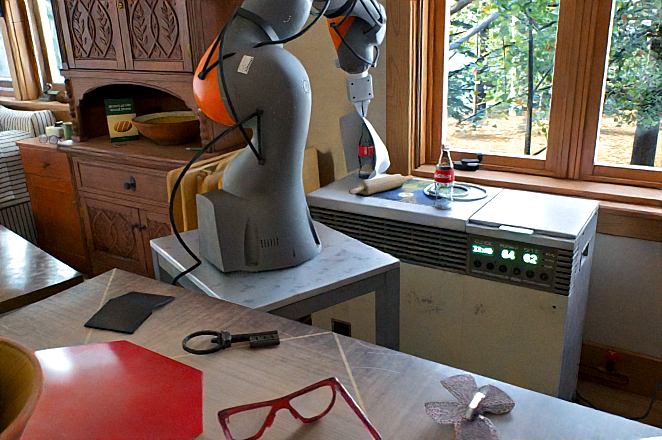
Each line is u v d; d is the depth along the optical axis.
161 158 2.118
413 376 0.725
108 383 0.727
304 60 2.192
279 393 0.701
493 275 1.523
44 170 2.758
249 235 1.225
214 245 1.221
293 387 0.711
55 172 2.714
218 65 1.154
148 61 2.092
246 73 1.126
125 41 2.124
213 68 1.160
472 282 1.562
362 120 1.876
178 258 1.300
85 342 0.826
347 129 1.873
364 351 0.781
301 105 1.165
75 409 0.681
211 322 0.868
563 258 1.412
